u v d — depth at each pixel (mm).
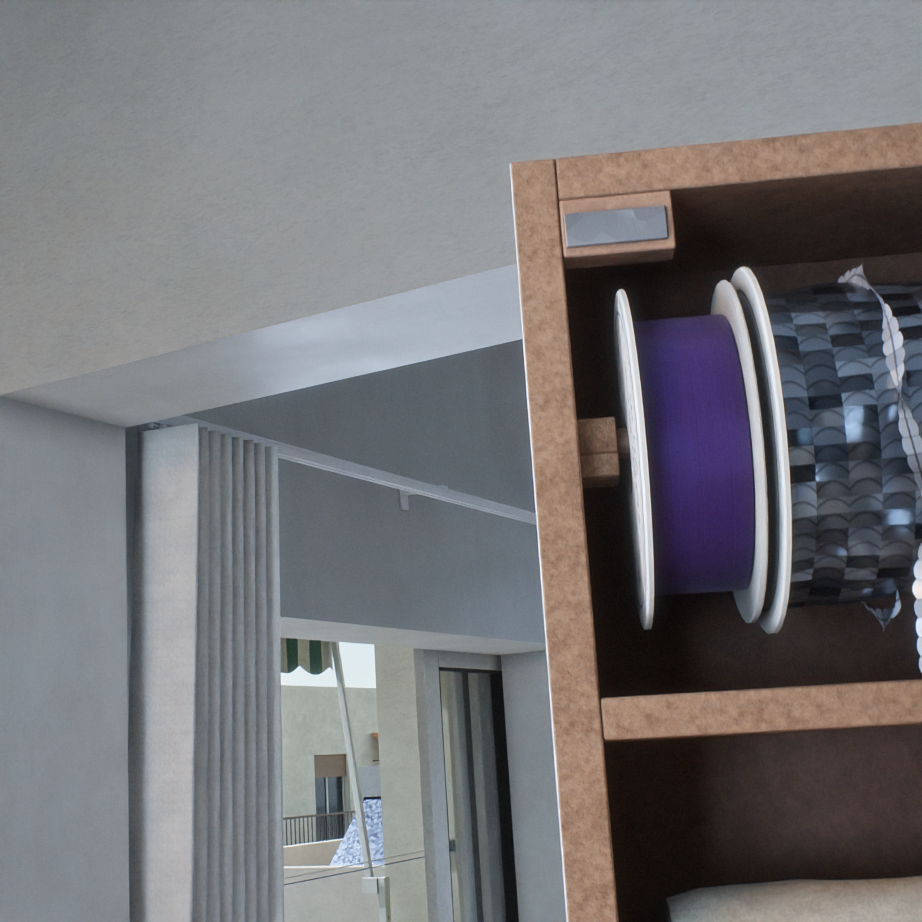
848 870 384
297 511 2228
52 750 1569
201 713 1723
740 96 1167
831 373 324
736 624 402
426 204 1317
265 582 1858
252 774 1789
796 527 324
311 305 1369
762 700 331
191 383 1579
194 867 1688
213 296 1438
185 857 1658
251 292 1412
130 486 1900
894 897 339
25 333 1578
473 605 2679
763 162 360
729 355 334
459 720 3141
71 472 1666
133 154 1534
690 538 332
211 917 1693
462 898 3110
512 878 3249
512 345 3020
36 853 1525
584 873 327
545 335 357
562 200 365
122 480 1741
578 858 328
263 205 1423
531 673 3123
